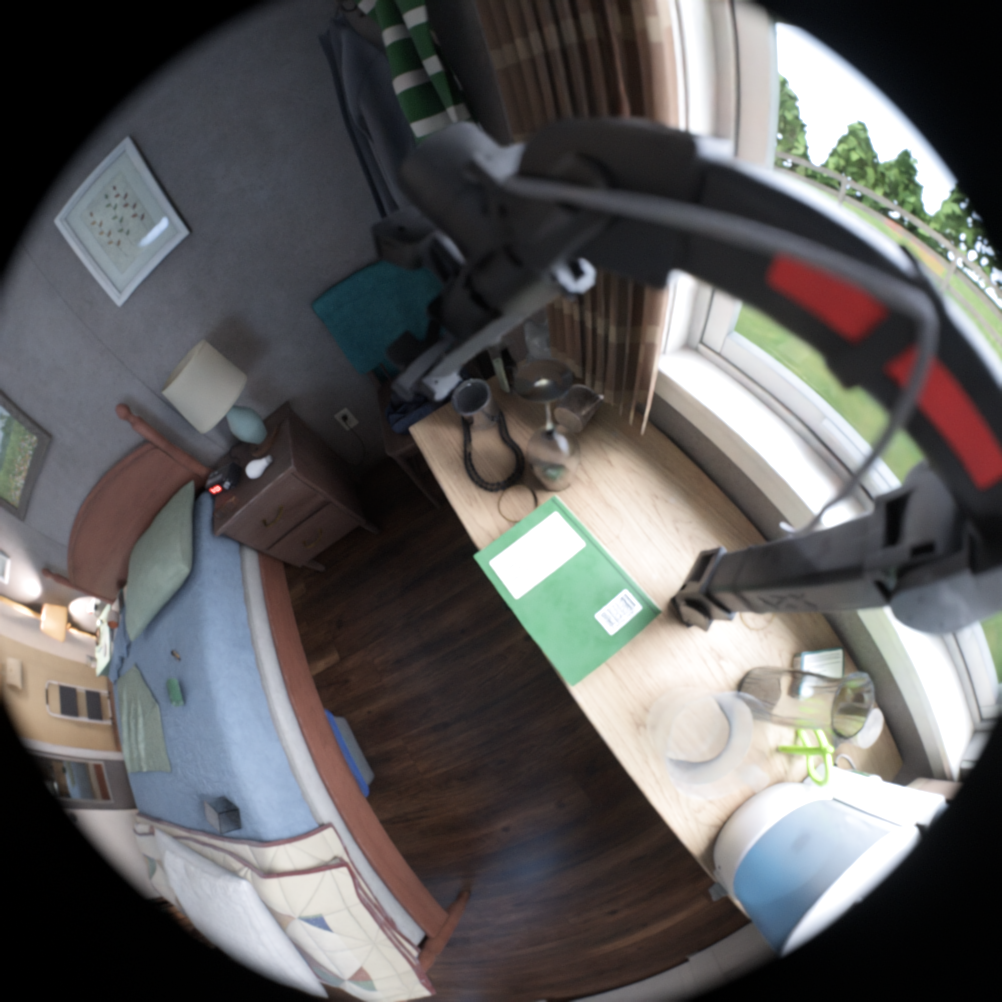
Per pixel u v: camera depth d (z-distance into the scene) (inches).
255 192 19.07
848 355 2.26
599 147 2.40
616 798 28.04
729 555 10.59
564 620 15.58
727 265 2.83
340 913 8.83
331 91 13.56
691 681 13.47
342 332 37.06
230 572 34.63
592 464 21.05
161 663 24.40
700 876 16.75
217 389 26.27
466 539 51.31
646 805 26.40
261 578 40.74
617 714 13.63
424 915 14.43
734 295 3.10
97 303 12.95
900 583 2.79
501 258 5.36
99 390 19.17
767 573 7.62
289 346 36.77
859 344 2.04
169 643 25.82
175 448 32.08
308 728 29.32
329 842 17.31
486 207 4.61
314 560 55.52
